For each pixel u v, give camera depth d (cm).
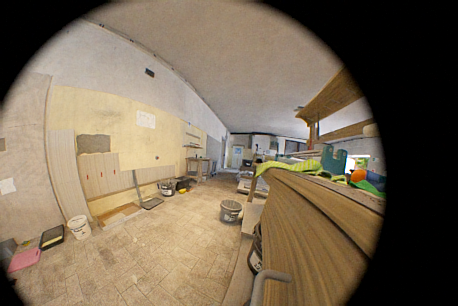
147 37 55.9
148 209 138.1
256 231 35.3
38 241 34.4
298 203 8.0
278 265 7.4
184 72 161.7
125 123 120.6
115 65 67.8
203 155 374.8
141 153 159.3
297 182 8.6
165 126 187.6
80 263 42.7
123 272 49.5
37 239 35.2
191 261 66.0
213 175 421.2
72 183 71.7
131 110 120.4
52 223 57.7
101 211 117.5
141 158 161.7
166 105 175.6
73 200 74.1
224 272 54.7
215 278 50.9
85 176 92.3
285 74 83.2
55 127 47.4
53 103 34.5
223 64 121.4
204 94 262.5
